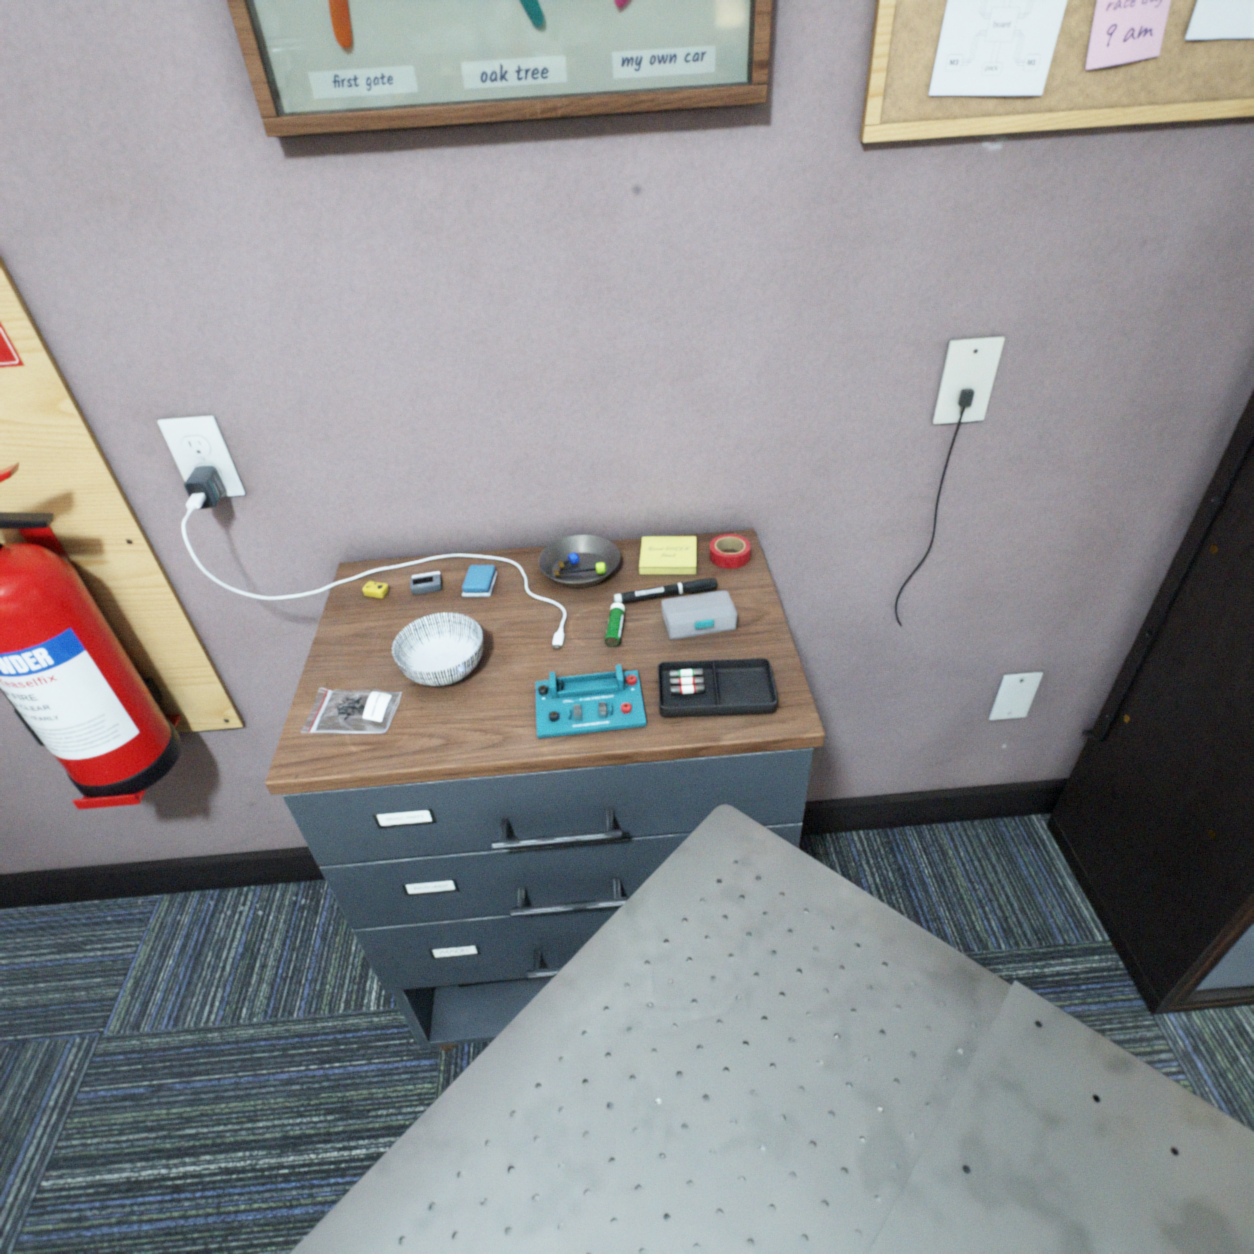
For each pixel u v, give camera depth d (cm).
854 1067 60.7
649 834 96.7
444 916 105.0
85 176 84.3
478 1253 53.2
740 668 94.7
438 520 114.3
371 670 98.1
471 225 90.0
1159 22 81.5
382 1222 54.7
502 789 89.3
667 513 116.4
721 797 93.1
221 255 90.1
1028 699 147.3
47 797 145.7
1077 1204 52.6
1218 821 118.9
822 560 123.9
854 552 123.4
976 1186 53.6
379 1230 54.4
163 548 114.0
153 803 148.8
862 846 166.1
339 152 84.6
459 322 96.8
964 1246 51.2
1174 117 86.9
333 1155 128.1
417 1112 132.2
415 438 106.0
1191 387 109.5
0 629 98.8
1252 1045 133.9
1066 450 114.5
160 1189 125.6
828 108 85.3
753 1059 61.4
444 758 86.9
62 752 113.3
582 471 111.0
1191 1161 54.1
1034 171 90.7
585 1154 57.2
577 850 97.8
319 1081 136.5
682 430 108.1
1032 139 88.6
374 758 87.4
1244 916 117.6
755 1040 62.5
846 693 143.5
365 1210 55.3
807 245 94.0
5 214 86.0
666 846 98.6
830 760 155.2
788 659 96.1
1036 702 148.8
